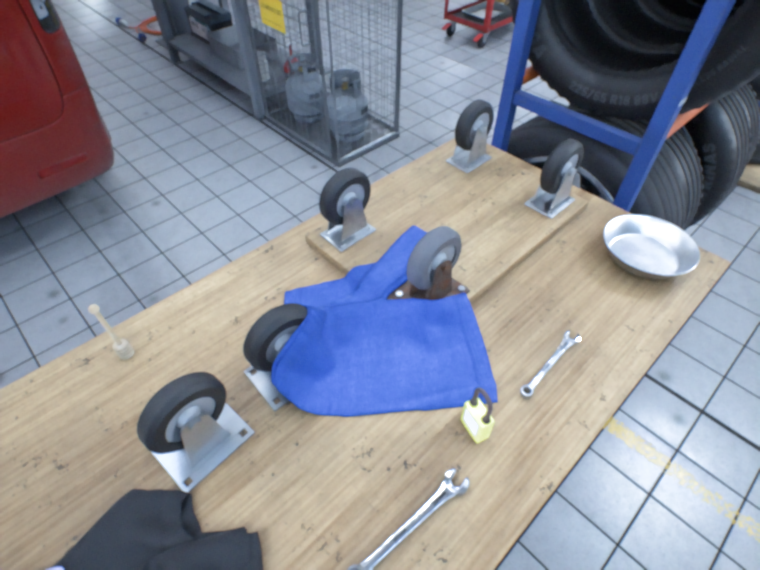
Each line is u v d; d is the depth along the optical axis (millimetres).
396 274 763
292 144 2740
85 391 649
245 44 2605
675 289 783
